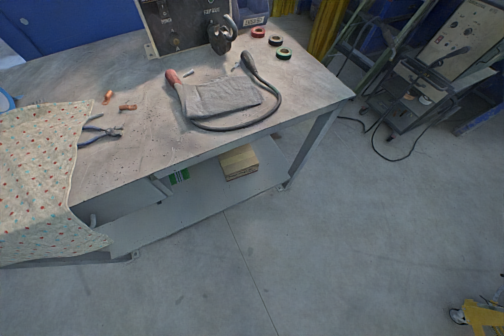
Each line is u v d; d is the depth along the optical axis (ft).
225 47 1.932
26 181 1.255
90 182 1.308
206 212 3.351
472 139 5.078
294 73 1.923
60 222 1.232
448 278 3.333
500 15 2.411
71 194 1.261
